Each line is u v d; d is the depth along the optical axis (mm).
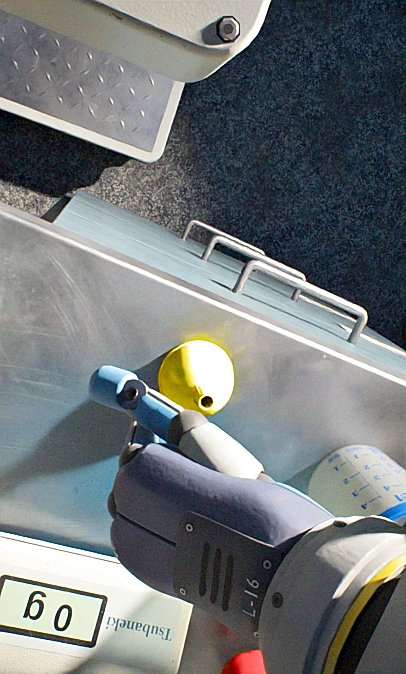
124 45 140
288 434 417
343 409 419
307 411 414
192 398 364
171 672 397
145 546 212
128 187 1222
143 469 214
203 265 695
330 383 411
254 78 1206
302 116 1243
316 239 1323
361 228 1334
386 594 156
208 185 1249
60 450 390
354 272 1361
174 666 398
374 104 1262
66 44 966
